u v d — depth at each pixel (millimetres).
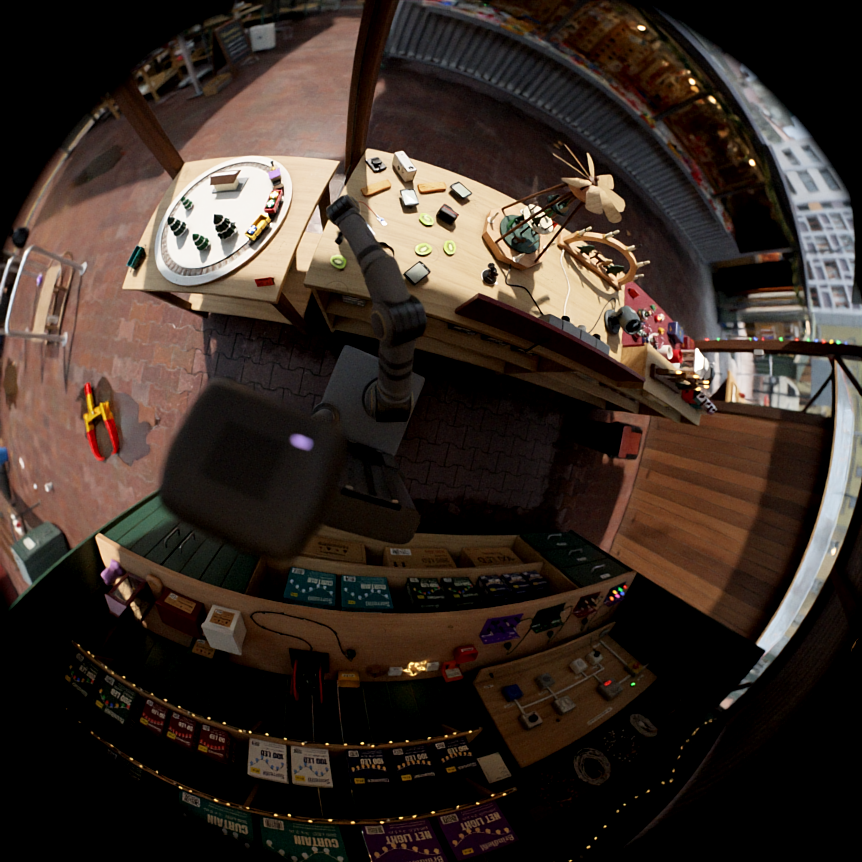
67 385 701
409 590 1224
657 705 562
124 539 539
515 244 773
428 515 1816
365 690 812
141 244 456
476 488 1896
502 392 1852
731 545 1237
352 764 330
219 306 1054
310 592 976
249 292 684
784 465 895
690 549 1647
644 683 751
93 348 818
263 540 138
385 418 664
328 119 1103
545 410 1985
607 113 1228
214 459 144
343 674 795
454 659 985
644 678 792
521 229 771
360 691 798
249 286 680
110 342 897
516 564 1676
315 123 1083
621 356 1051
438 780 344
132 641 362
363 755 381
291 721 506
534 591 1391
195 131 663
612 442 1696
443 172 708
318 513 172
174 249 525
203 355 1230
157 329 1068
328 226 643
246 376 1347
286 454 175
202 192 503
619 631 1316
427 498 1795
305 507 165
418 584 1252
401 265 731
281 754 278
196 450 139
